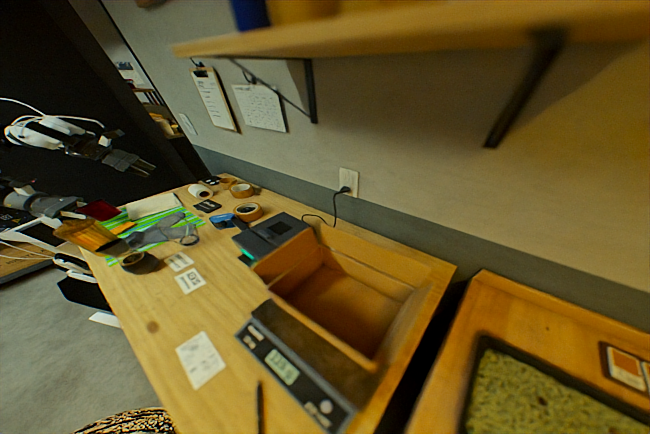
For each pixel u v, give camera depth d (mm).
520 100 303
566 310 483
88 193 1595
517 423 350
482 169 398
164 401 370
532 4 117
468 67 314
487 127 350
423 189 505
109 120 1483
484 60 299
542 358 430
